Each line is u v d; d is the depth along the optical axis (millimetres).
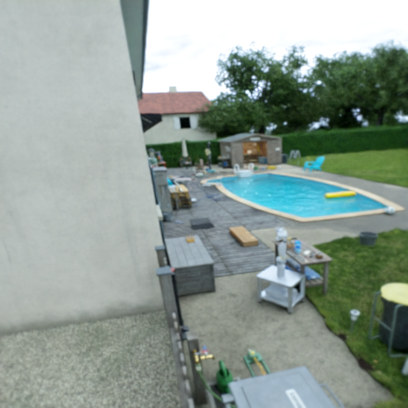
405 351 2968
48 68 2731
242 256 5413
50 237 3298
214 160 20542
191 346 2266
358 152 22424
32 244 3289
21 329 3642
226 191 11150
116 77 2858
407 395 2493
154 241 3548
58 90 2808
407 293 2795
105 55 2777
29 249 3303
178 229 7168
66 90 2820
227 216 8008
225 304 3961
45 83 2769
